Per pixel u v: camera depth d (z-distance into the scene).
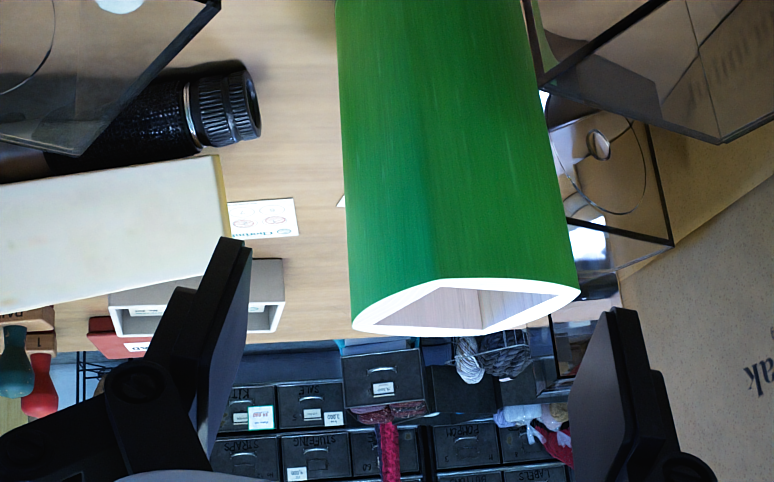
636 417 0.157
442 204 0.228
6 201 0.288
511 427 4.389
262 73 0.333
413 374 3.505
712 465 0.340
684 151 0.358
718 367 0.336
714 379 0.339
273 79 0.338
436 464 4.252
